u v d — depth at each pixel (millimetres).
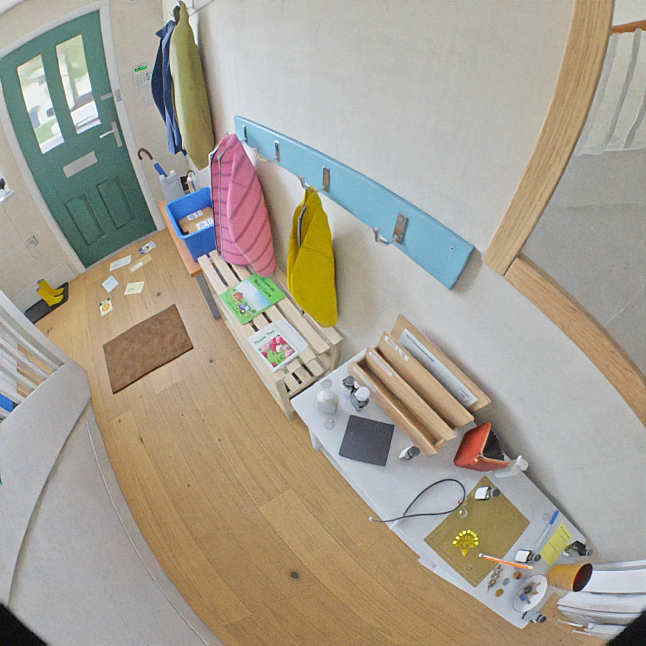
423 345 554
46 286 1535
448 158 359
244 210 876
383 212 512
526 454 458
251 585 720
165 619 392
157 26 1026
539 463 427
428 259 475
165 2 855
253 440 1206
